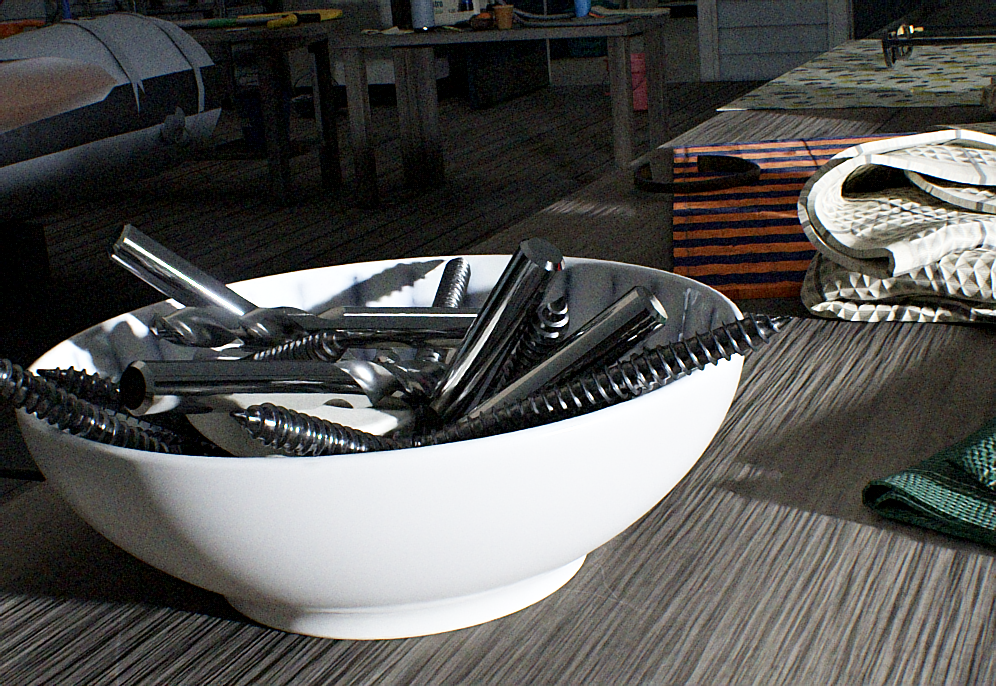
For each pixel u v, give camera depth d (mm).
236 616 344
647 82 5472
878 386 465
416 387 325
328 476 276
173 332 355
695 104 7727
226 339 363
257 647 328
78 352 376
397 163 6621
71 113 3510
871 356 494
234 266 4845
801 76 1238
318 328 359
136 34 3726
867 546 353
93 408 307
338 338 334
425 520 282
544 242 307
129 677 319
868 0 9642
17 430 3368
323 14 5951
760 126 996
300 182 6336
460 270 414
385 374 319
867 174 582
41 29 3648
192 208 5953
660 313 300
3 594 366
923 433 422
